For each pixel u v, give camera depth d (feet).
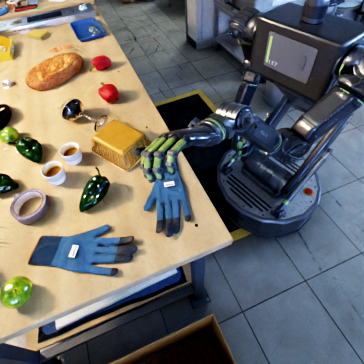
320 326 4.029
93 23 5.925
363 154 6.163
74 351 4.015
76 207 2.787
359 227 5.015
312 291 4.350
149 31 11.242
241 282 4.508
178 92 8.226
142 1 13.650
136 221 2.636
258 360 3.808
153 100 8.035
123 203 2.784
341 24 2.777
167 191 2.808
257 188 4.865
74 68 4.447
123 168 3.071
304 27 2.785
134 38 10.893
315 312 4.153
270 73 3.312
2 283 2.320
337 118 2.590
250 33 3.266
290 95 3.991
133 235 2.540
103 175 3.049
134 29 11.468
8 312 2.165
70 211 2.759
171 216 2.614
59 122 3.729
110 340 4.079
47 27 5.955
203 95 8.032
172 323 4.176
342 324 4.029
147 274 2.294
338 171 5.891
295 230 4.776
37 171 3.152
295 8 3.120
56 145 3.425
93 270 2.320
